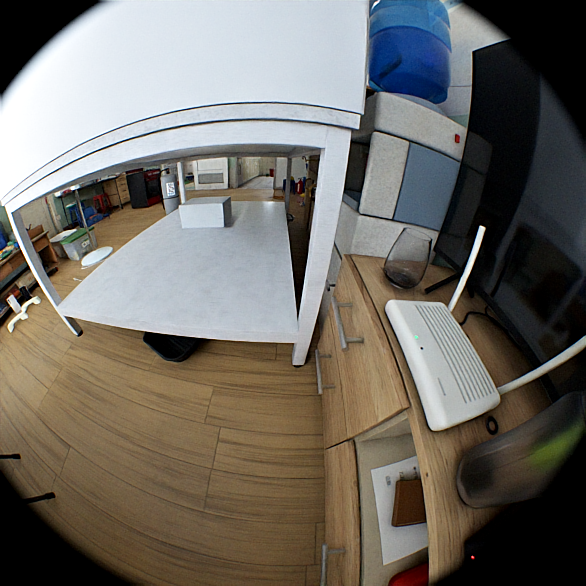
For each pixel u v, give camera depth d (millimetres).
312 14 114
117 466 318
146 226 2073
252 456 455
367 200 431
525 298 153
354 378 330
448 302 337
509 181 160
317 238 409
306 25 132
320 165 340
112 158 267
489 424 123
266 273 864
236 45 158
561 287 87
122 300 653
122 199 3225
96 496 196
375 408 230
